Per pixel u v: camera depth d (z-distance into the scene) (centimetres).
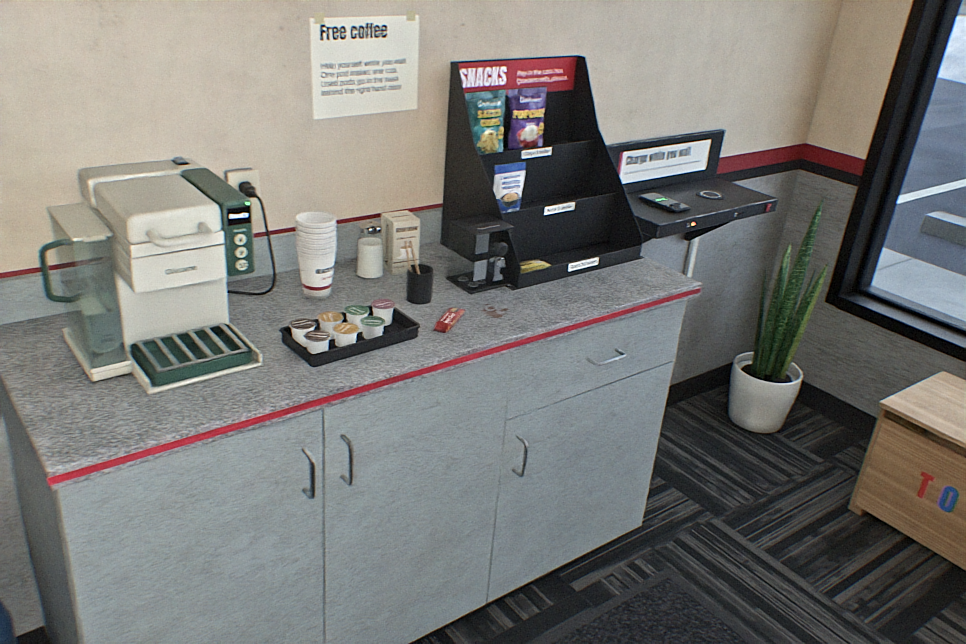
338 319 169.8
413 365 165.1
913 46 277.9
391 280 200.6
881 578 253.5
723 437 315.4
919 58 282.9
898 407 261.0
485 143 209.6
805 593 245.1
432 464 183.8
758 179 307.5
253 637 172.0
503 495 203.6
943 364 293.3
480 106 205.9
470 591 211.2
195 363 152.0
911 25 277.0
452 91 205.4
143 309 156.9
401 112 205.0
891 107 287.4
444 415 179.8
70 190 166.9
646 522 267.9
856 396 322.0
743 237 316.8
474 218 199.6
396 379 163.6
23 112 156.8
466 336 177.6
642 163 262.7
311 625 181.0
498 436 193.6
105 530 141.4
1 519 185.7
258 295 187.9
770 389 308.7
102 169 154.1
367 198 209.0
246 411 146.2
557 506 219.5
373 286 196.8
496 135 212.3
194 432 141.0
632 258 223.0
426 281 187.7
